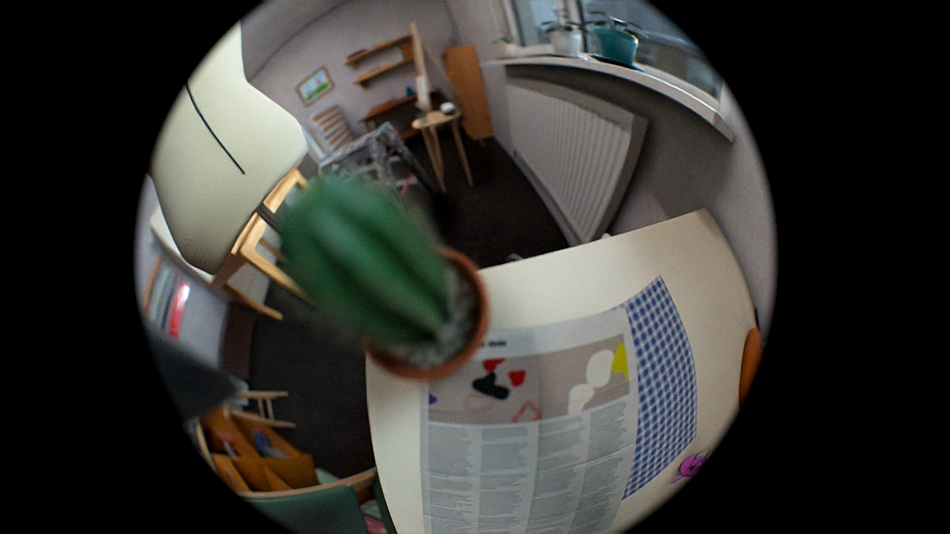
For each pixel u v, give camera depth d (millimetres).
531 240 1064
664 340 93
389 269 52
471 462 93
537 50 488
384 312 58
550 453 81
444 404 130
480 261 1074
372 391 147
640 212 378
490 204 1307
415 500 67
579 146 479
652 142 228
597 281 154
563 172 670
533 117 703
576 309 147
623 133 265
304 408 737
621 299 136
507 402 120
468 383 137
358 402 754
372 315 54
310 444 561
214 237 101
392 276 53
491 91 1314
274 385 855
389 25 898
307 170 2488
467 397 130
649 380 81
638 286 134
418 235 67
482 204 1325
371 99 1844
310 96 1434
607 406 88
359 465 503
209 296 810
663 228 151
